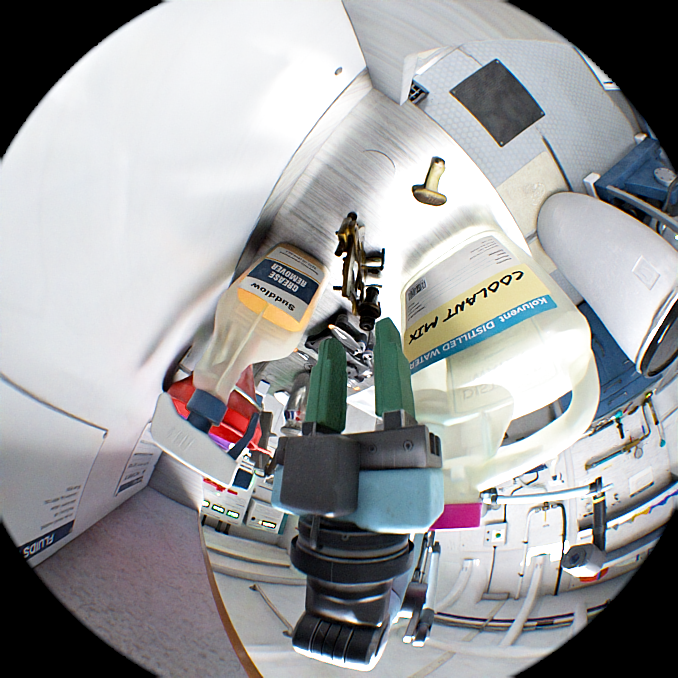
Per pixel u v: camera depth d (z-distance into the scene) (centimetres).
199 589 8.3
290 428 42.0
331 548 6.6
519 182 62.9
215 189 9.8
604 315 36.4
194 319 22.5
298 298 23.4
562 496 16.4
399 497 7.1
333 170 20.2
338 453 8.0
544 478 77.4
